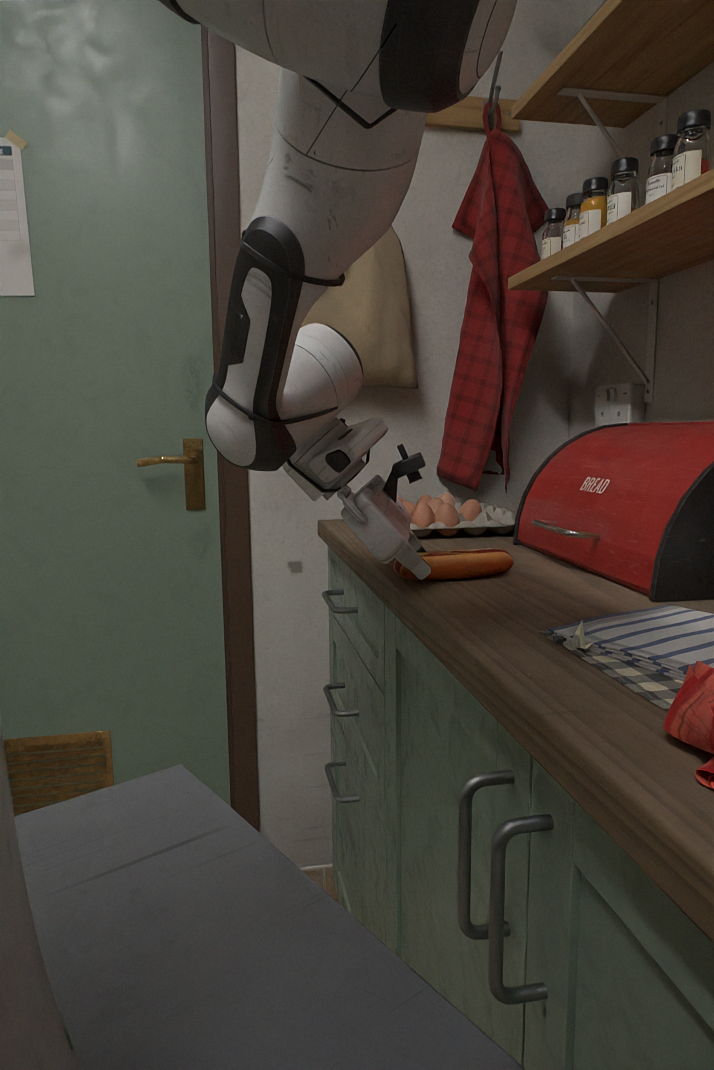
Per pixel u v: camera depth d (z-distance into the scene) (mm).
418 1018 209
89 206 1393
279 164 508
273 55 376
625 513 788
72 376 1432
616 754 378
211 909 258
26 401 1422
